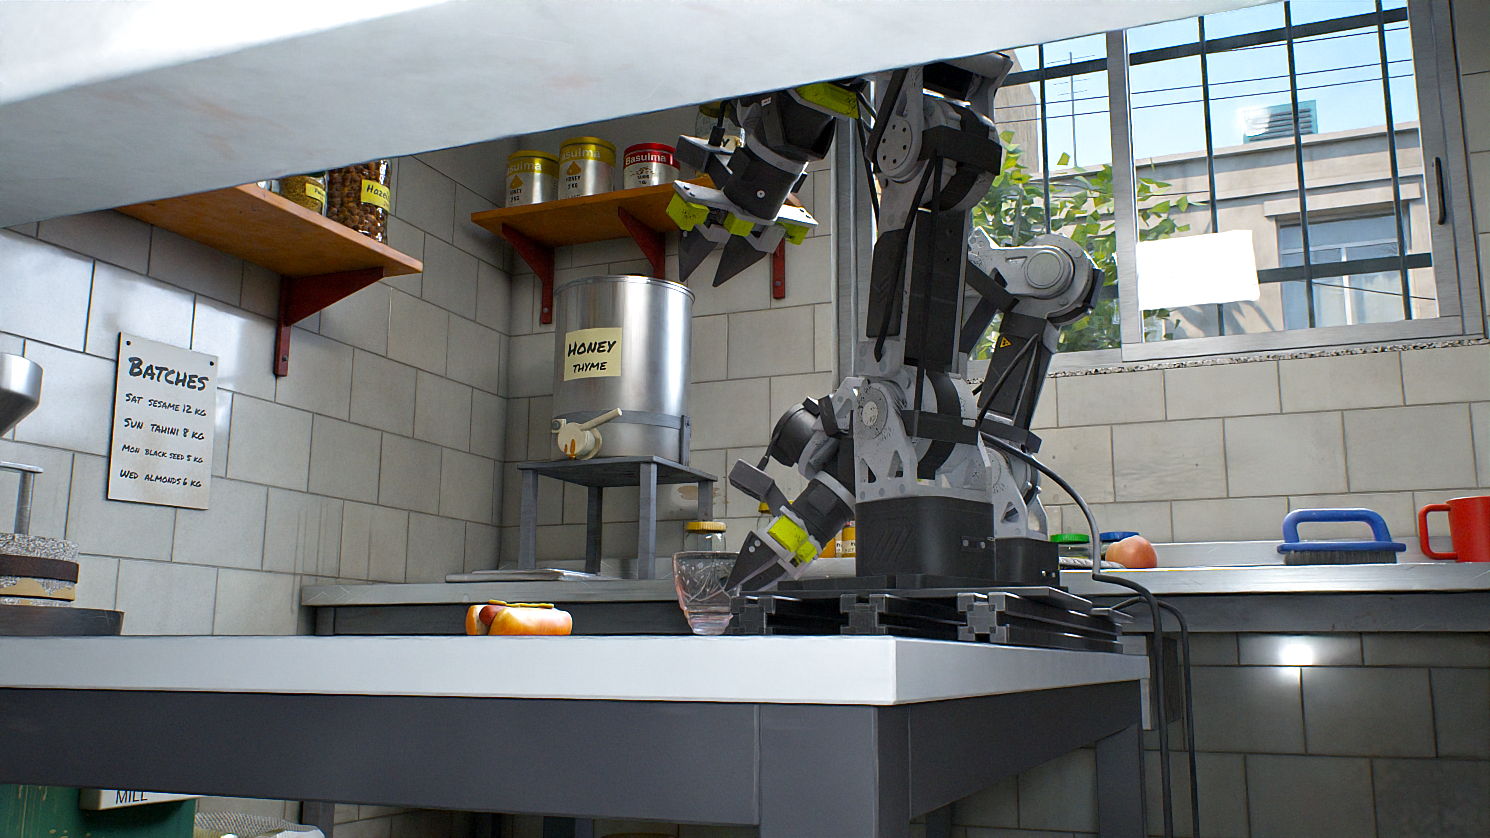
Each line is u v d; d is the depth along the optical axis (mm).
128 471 1985
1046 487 2467
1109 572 1775
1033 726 778
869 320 951
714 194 1138
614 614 2102
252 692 583
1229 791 2249
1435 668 2160
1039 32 93
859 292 2780
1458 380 2223
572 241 2952
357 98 105
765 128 1109
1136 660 1304
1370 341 2337
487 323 2936
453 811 2696
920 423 891
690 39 94
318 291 2297
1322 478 2280
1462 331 2281
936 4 89
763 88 102
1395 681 2180
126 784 599
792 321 2740
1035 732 784
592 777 511
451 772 535
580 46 95
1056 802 2358
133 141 114
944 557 869
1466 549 1761
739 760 489
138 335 2027
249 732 578
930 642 514
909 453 886
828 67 98
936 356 942
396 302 2634
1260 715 2251
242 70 100
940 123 912
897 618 802
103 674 604
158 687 590
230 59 98
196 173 121
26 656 624
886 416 909
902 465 914
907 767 507
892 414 905
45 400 1865
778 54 96
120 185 124
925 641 507
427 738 542
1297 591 1679
